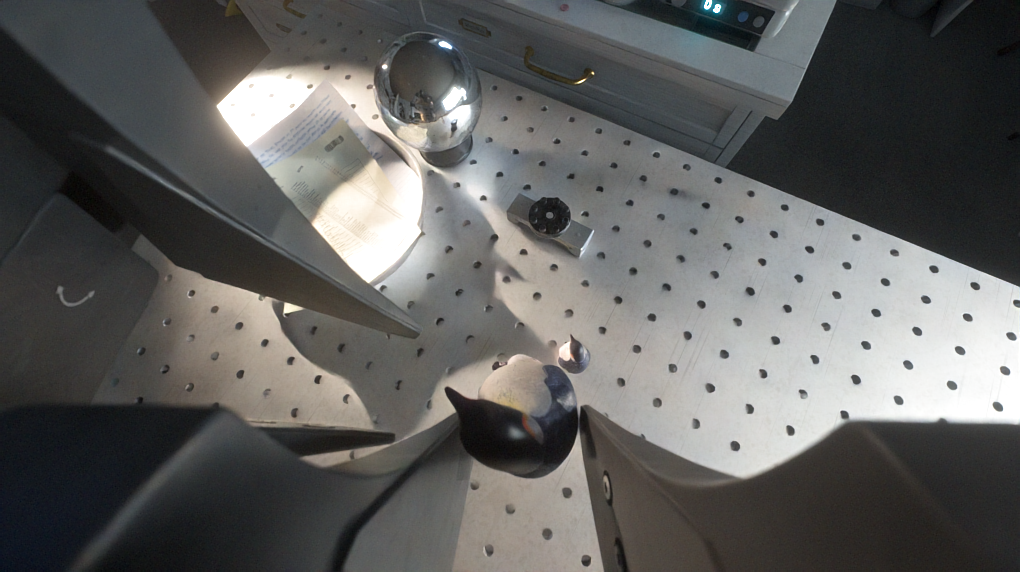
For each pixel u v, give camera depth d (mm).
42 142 61
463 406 94
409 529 66
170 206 71
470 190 573
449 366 489
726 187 551
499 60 761
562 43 652
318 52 684
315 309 124
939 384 450
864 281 495
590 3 609
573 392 126
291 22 1033
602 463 98
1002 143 1518
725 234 527
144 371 509
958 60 1661
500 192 569
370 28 697
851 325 478
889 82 1643
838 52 1712
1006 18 1722
